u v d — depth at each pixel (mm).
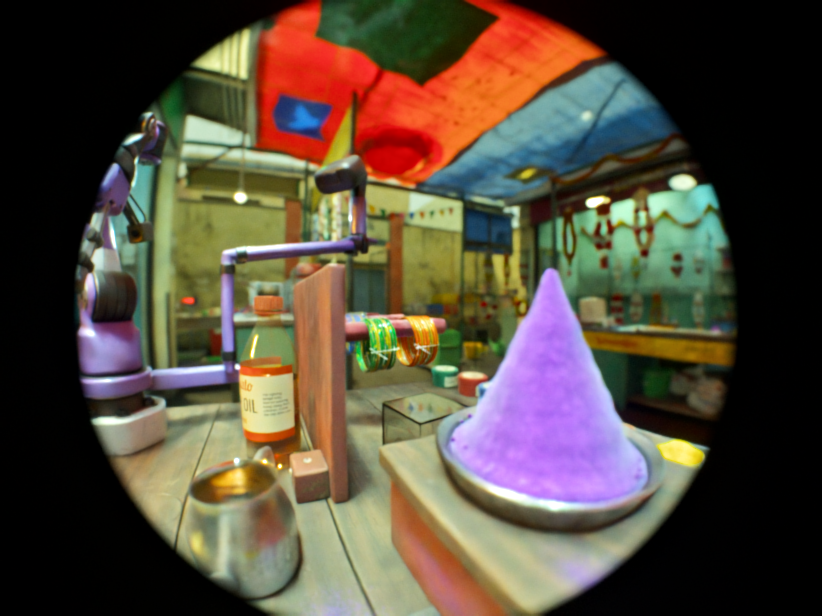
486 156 3163
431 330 349
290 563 176
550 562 108
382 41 1583
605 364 2488
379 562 198
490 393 184
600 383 164
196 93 2312
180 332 4641
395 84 2117
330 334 260
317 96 2242
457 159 3222
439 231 6888
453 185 3988
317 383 321
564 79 1856
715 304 3277
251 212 5082
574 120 2391
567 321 166
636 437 181
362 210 551
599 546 112
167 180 2478
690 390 2125
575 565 104
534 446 147
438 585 154
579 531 125
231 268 438
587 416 146
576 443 141
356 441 403
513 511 135
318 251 506
